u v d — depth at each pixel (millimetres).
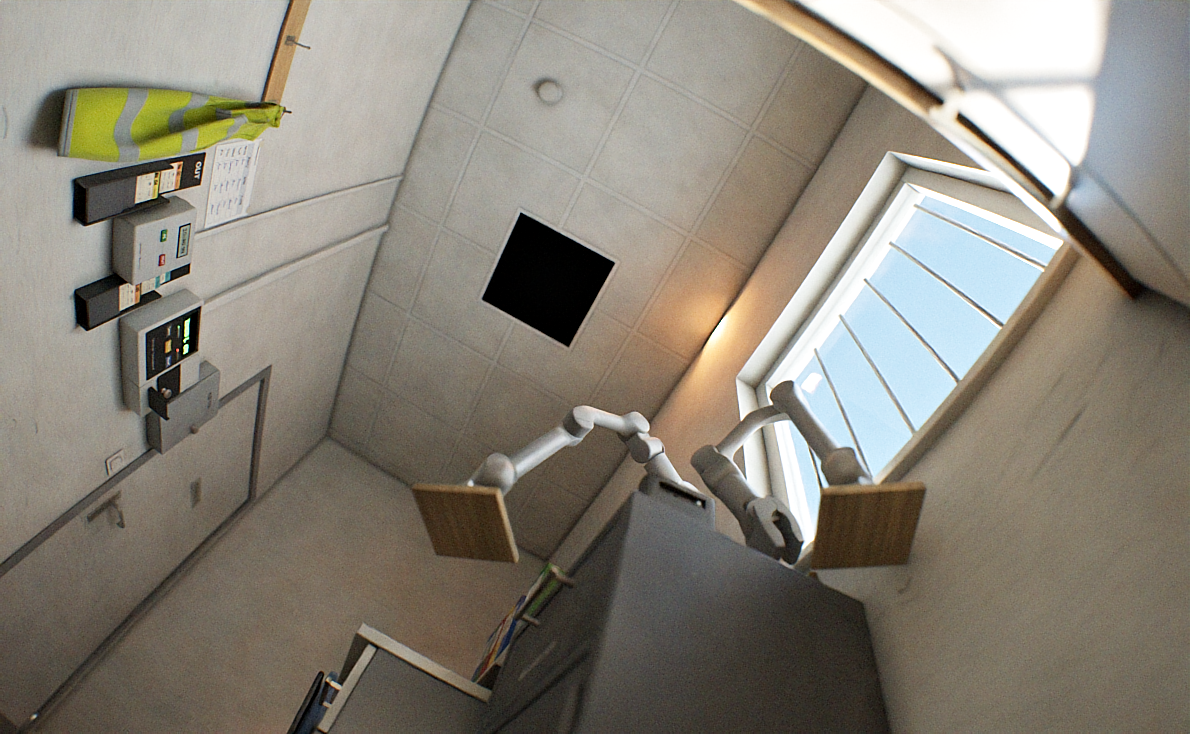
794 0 447
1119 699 286
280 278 2169
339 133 2009
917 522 657
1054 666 375
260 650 2309
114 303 1233
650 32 2226
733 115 2300
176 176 1292
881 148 1614
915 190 1521
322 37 1563
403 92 2291
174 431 1745
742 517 949
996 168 404
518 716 606
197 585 2397
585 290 2823
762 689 523
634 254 2690
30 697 1330
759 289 2302
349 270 2801
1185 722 216
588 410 1275
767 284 2219
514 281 2895
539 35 2339
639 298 2779
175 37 1028
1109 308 511
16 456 1082
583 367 3019
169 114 1073
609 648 499
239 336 2067
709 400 2187
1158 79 157
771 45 2124
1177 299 373
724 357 2302
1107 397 470
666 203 2547
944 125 403
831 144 2239
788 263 2072
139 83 1006
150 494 1868
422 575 3185
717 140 2365
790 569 729
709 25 2152
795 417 1021
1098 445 458
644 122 2410
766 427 1716
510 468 933
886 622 664
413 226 2903
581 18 2265
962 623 532
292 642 2436
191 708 1888
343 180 2247
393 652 833
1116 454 426
